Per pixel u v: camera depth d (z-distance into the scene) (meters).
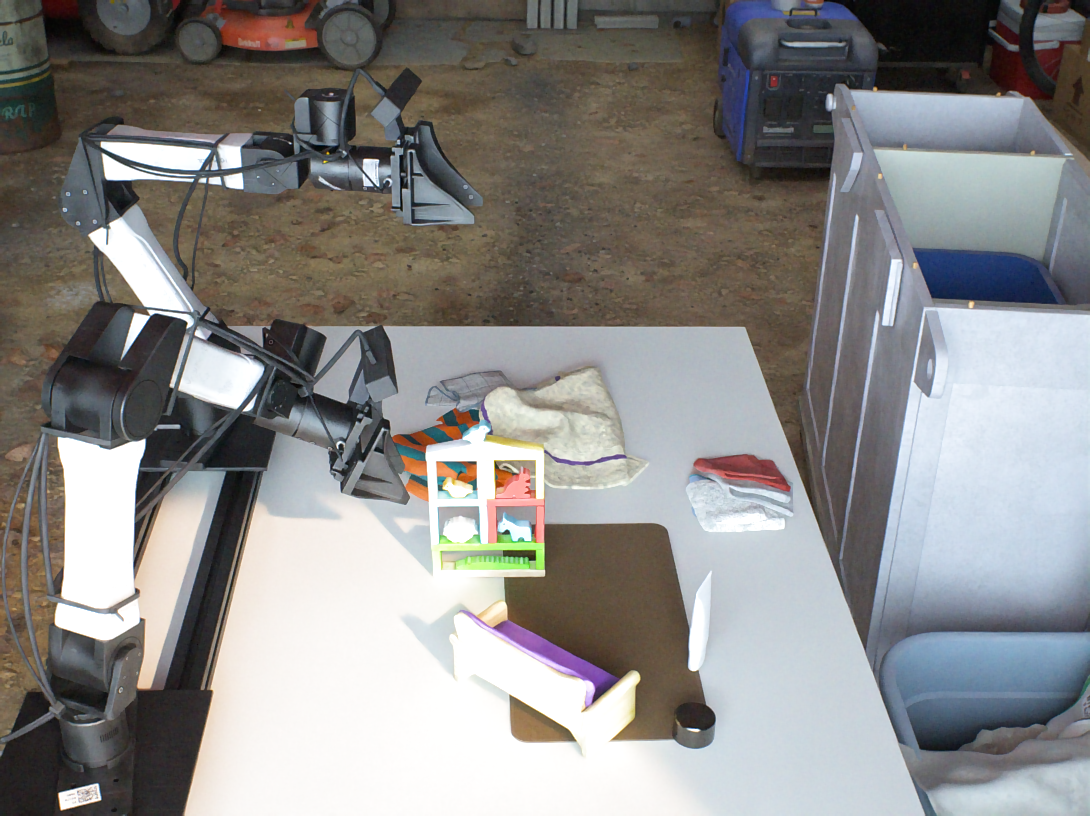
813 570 1.823
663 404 2.192
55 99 5.229
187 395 1.925
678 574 1.809
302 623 1.704
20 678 2.665
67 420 1.310
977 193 2.751
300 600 1.743
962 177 2.737
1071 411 2.181
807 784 1.491
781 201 4.901
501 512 1.922
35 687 2.644
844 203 2.960
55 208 4.692
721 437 2.109
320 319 4.018
